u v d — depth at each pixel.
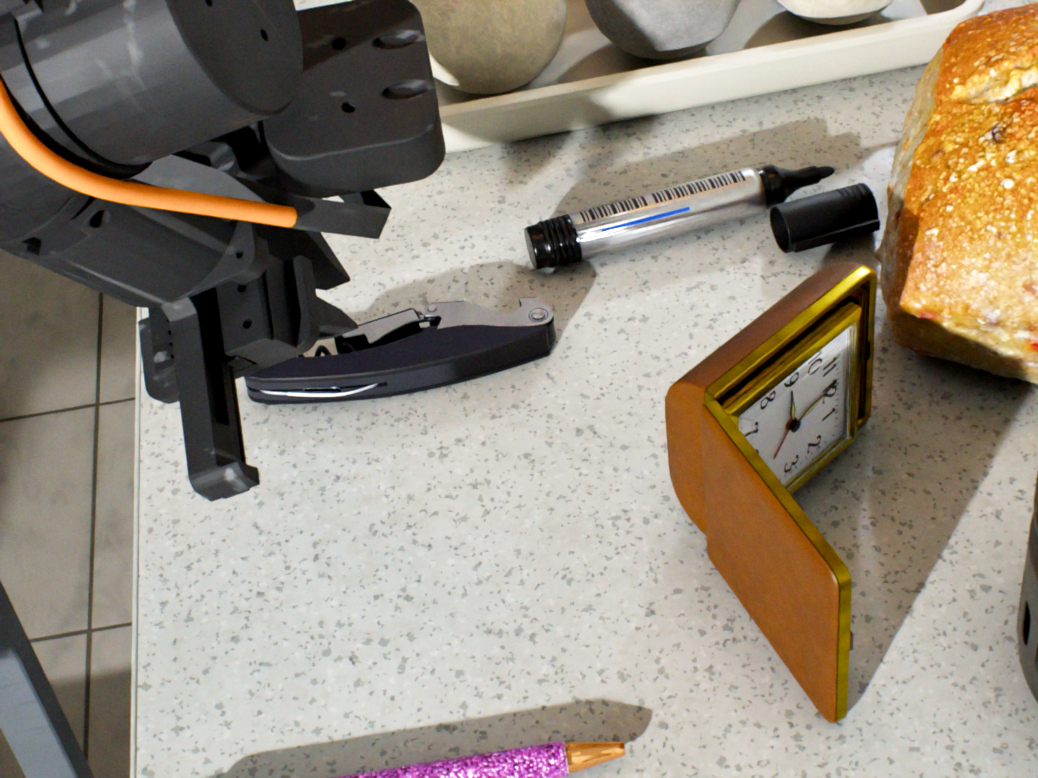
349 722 0.578
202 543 0.638
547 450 0.652
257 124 0.511
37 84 0.470
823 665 0.539
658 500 0.630
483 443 0.657
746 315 0.689
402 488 0.646
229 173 0.518
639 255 0.720
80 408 1.970
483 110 0.751
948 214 0.621
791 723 0.561
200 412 0.534
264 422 0.677
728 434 0.549
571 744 0.553
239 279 0.540
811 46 0.756
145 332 0.579
